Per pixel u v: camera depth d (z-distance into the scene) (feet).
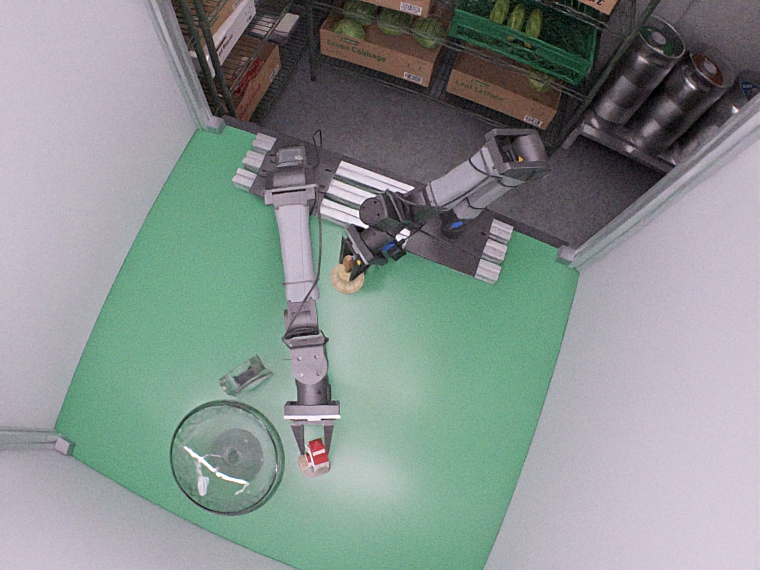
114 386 3.755
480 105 7.671
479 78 7.140
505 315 4.116
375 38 7.233
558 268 4.257
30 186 2.533
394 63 6.786
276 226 4.202
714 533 1.447
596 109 6.676
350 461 3.736
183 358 3.861
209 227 4.165
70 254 3.218
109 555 2.219
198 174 4.292
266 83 6.751
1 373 2.752
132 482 3.559
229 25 5.260
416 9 5.776
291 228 2.820
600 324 3.414
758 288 1.733
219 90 6.825
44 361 3.257
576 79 5.620
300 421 2.862
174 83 3.694
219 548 3.218
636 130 6.771
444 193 3.240
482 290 4.161
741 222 1.994
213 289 4.026
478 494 3.716
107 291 3.928
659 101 6.036
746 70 5.213
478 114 6.972
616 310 3.222
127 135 3.377
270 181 2.848
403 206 3.438
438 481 3.730
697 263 2.333
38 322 3.058
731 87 5.305
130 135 3.416
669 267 2.649
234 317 3.976
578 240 7.148
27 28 1.993
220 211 4.209
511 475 3.768
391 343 3.999
